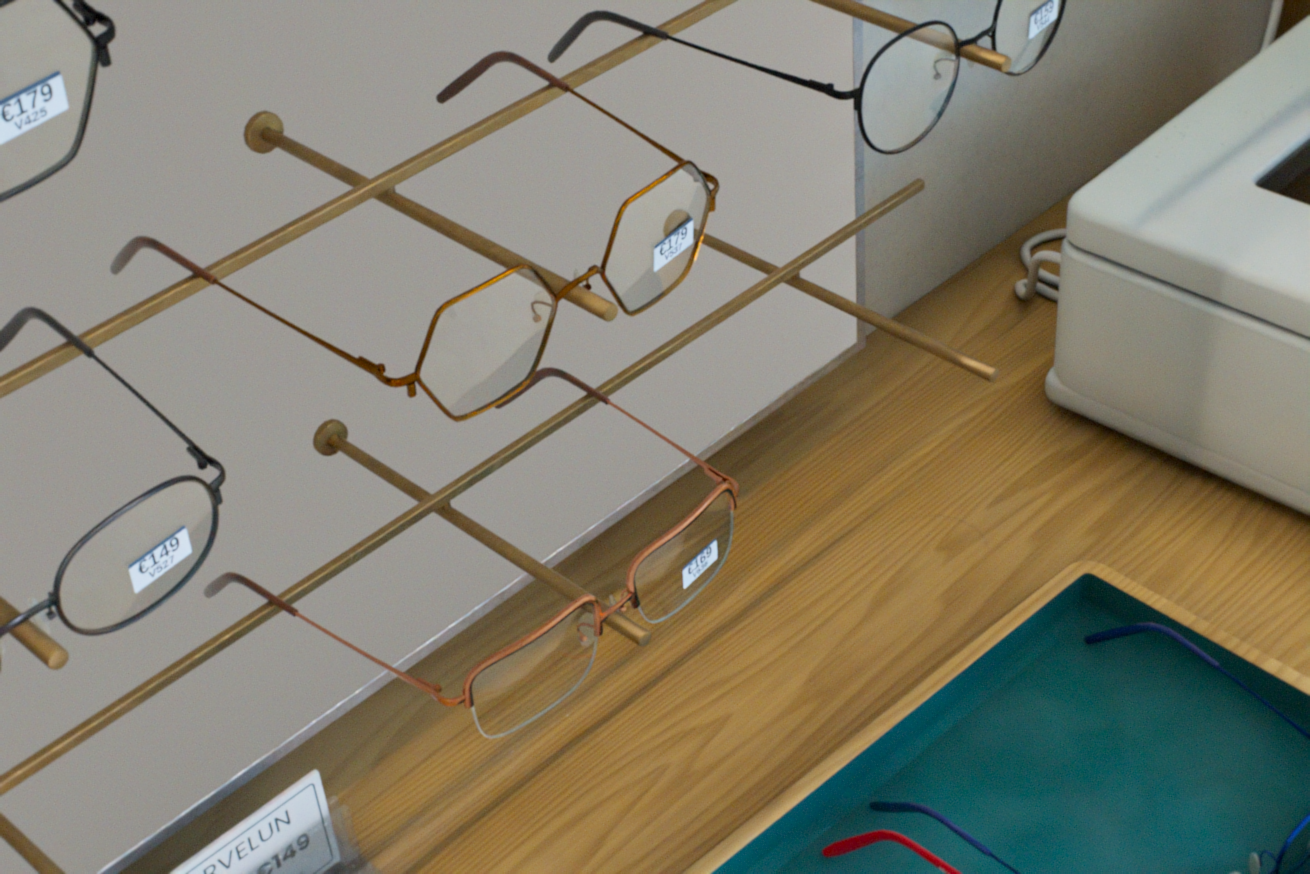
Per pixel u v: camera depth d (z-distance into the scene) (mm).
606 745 910
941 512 1017
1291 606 950
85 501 718
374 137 746
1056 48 1159
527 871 857
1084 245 996
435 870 861
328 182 739
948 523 1010
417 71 748
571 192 835
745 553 1002
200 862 800
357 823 883
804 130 932
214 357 733
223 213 710
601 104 827
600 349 890
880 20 739
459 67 762
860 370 1111
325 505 806
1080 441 1053
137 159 675
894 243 1120
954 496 1026
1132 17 1206
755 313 963
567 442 900
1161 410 1013
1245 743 879
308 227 644
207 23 673
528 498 896
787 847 848
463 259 805
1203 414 995
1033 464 1041
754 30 877
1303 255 945
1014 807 860
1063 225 1209
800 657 945
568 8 791
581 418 900
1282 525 994
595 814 879
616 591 987
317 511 804
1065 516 1009
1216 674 906
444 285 804
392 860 866
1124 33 1207
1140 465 1035
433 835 875
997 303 1152
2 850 757
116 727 773
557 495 910
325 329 767
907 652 943
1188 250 956
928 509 1019
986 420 1071
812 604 971
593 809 881
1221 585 964
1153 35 1232
